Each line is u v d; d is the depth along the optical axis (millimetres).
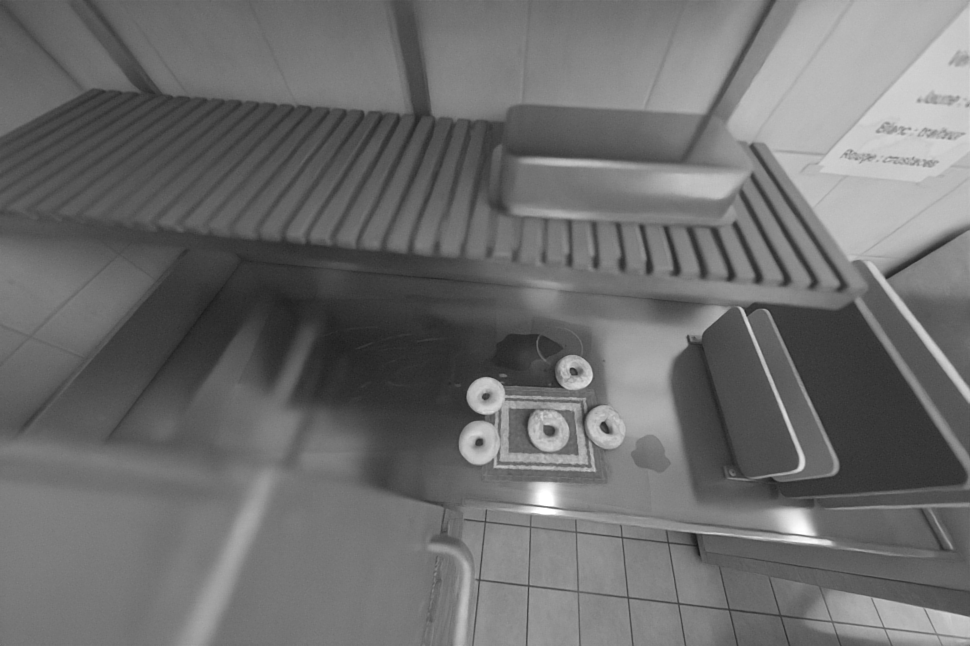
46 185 386
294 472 128
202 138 456
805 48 415
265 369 710
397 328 781
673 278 356
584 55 443
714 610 1192
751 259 361
